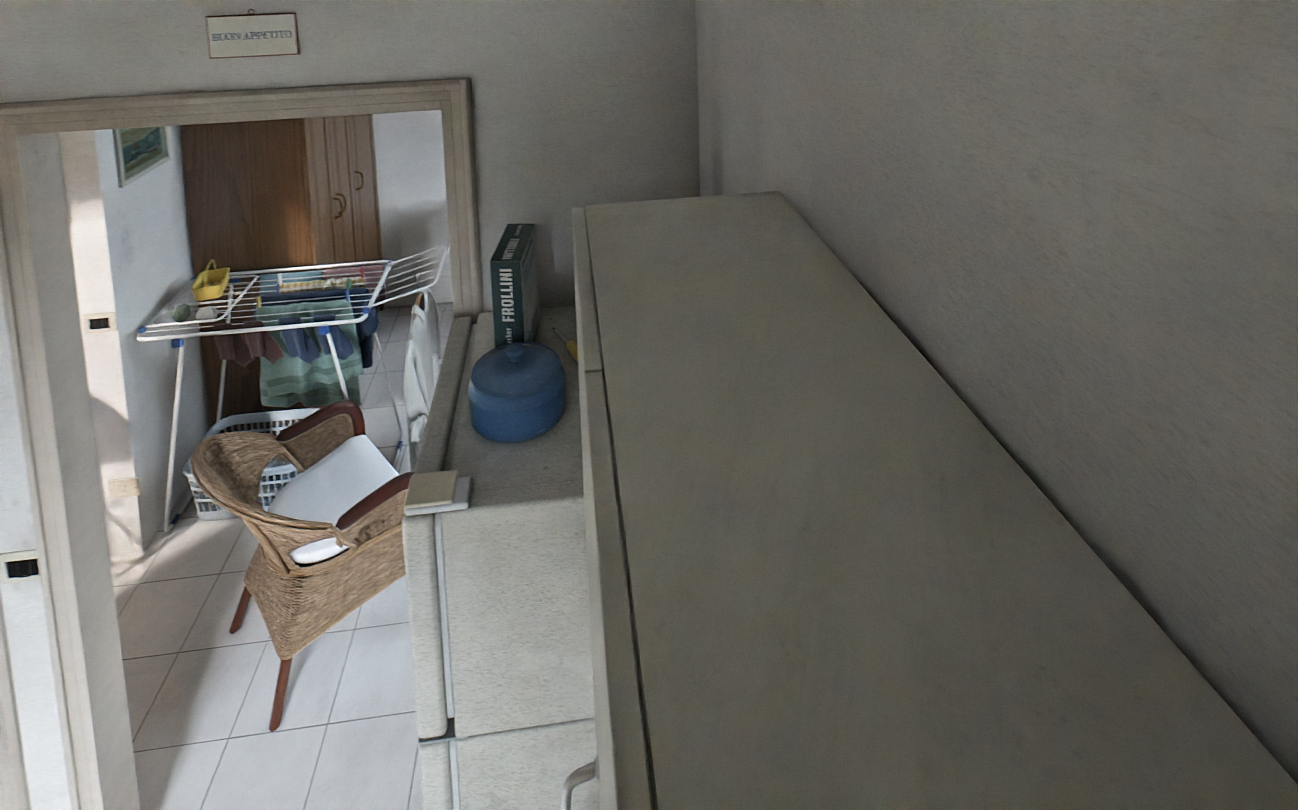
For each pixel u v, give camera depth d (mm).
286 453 2676
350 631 2509
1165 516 413
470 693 1153
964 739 356
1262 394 352
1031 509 493
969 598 430
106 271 2736
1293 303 335
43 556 1663
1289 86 332
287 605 2289
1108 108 442
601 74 1710
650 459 551
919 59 670
